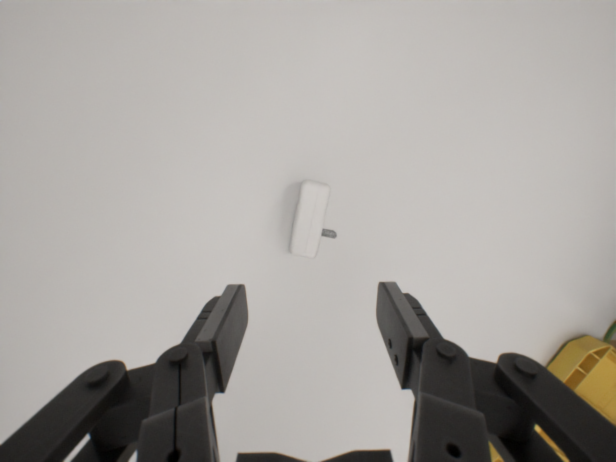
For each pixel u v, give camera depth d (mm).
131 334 275
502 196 288
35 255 259
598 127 287
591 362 297
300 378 295
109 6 239
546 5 268
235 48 251
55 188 253
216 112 256
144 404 66
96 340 273
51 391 275
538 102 279
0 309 262
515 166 285
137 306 272
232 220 269
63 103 245
